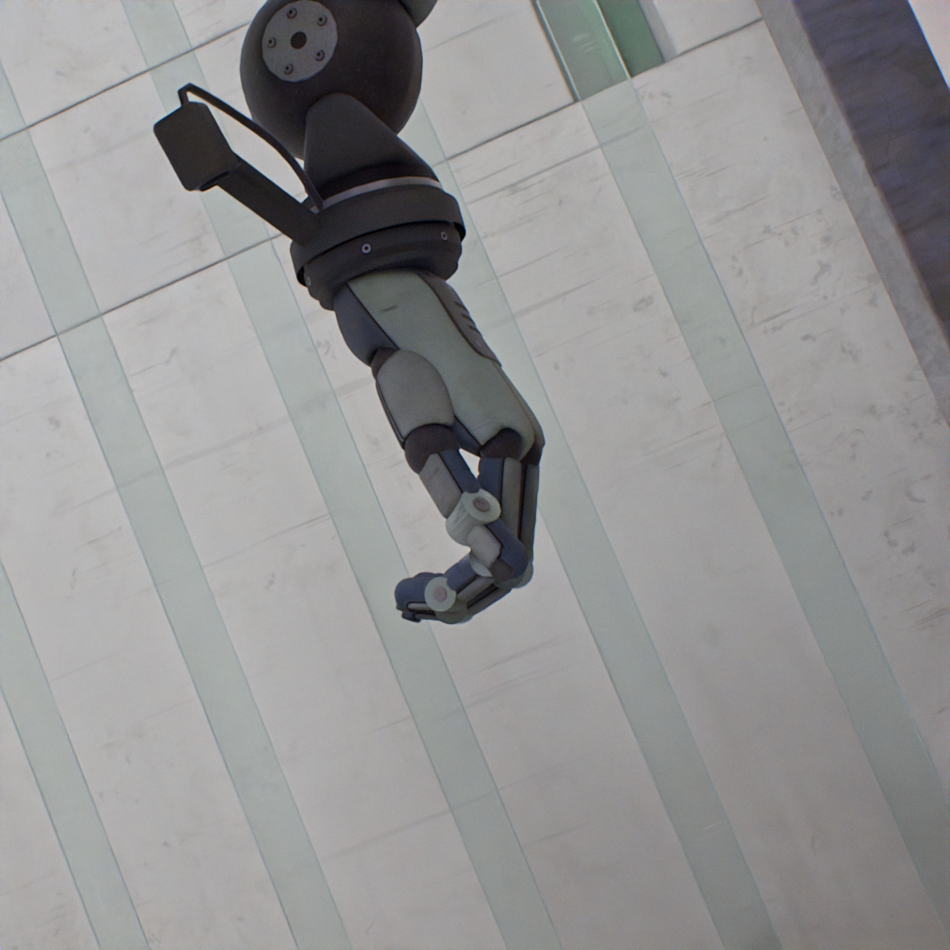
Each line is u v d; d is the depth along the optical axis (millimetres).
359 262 503
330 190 511
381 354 499
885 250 530
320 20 507
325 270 510
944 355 515
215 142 461
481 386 484
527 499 492
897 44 514
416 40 530
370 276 506
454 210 513
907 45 514
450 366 486
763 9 552
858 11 517
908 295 526
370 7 513
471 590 481
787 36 539
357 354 513
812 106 543
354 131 504
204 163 462
